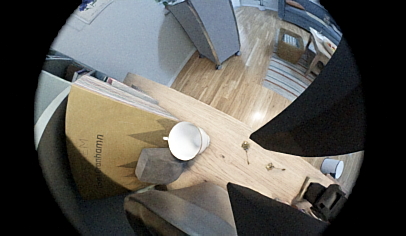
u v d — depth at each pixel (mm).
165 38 847
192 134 274
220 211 101
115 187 158
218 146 263
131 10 320
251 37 966
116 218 96
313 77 531
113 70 605
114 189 155
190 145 267
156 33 722
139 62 797
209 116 292
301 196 106
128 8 278
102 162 117
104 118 106
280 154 189
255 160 215
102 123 105
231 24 572
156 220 139
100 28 224
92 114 84
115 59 561
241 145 239
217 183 240
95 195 92
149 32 656
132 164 196
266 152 207
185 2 299
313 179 102
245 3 1096
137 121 169
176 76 1322
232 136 254
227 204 137
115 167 151
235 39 752
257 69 875
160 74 1106
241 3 1159
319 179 87
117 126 133
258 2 843
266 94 801
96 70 431
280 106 723
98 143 105
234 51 903
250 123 825
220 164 250
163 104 383
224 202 139
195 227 54
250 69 909
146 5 377
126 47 580
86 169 80
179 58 1191
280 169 178
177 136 234
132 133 168
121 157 161
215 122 281
